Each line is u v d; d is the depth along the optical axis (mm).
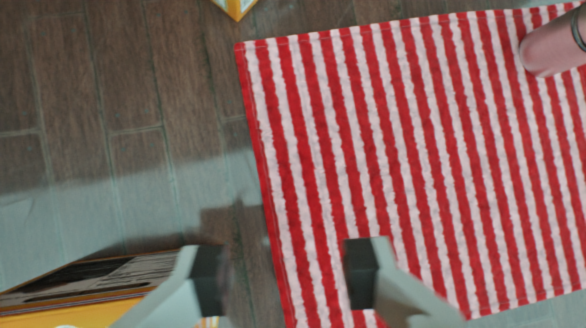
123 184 384
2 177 367
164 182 390
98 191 379
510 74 455
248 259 397
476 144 442
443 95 439
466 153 439
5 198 366
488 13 456
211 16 409
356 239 119
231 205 398
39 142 374
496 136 446
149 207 386
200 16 407
